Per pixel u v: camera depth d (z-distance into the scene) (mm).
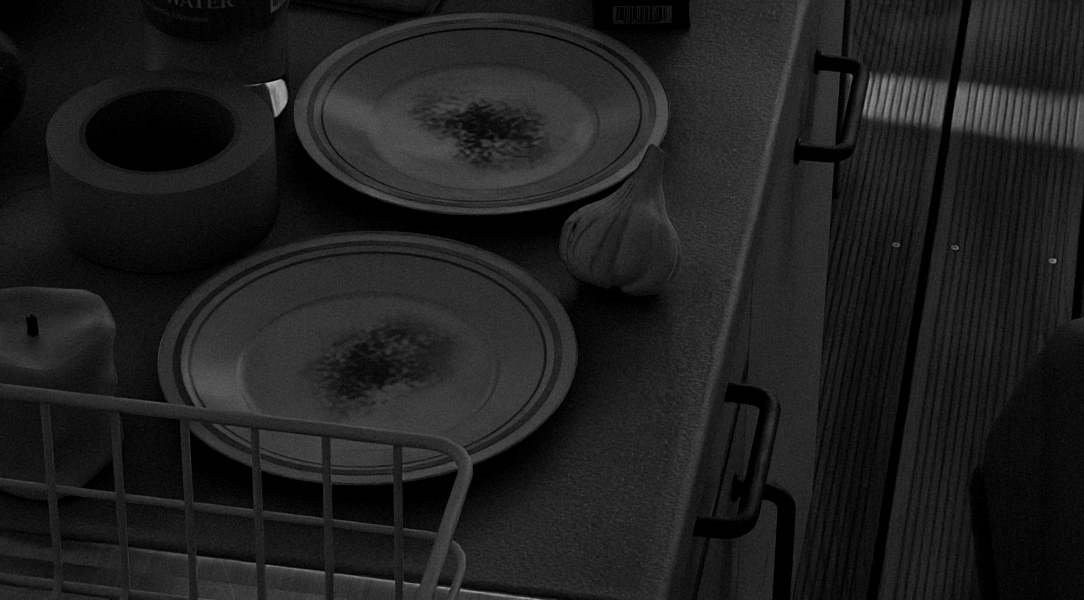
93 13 1798
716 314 1569
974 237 3104
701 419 1502
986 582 1753
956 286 3038
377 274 1579
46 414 1323
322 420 1492
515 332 1540
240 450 1457
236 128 1613
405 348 1538
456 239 1620
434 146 1680
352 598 1395
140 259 1590
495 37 1755
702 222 1633
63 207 1600
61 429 1435
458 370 1524
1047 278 3049
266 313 1556
